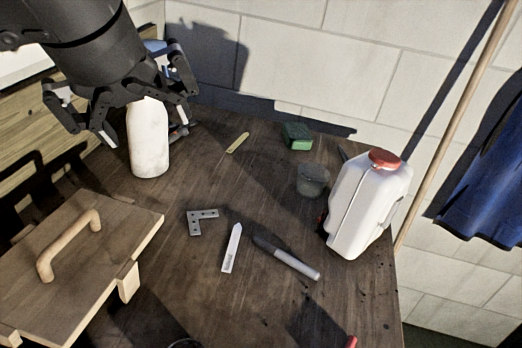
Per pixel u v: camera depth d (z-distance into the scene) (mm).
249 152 868
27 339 450
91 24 245
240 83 1079
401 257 1344
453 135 932
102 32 259
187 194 714
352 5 885
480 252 1244
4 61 533
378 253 659
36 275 459
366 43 930
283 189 771
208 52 1045
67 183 689
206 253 602
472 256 1263
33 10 223
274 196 748
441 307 1455
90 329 471
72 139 705
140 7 872
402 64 940
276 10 933
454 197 1094
